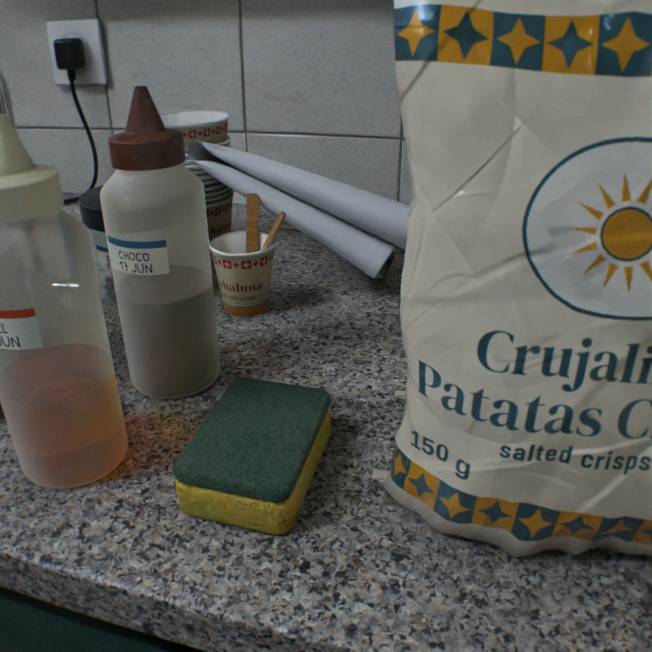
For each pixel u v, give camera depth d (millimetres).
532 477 265
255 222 537
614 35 202
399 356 472
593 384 240
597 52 205
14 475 356
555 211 218
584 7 206
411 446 300
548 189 217
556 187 217
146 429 395
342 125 751
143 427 397
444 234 239
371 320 525
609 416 243
